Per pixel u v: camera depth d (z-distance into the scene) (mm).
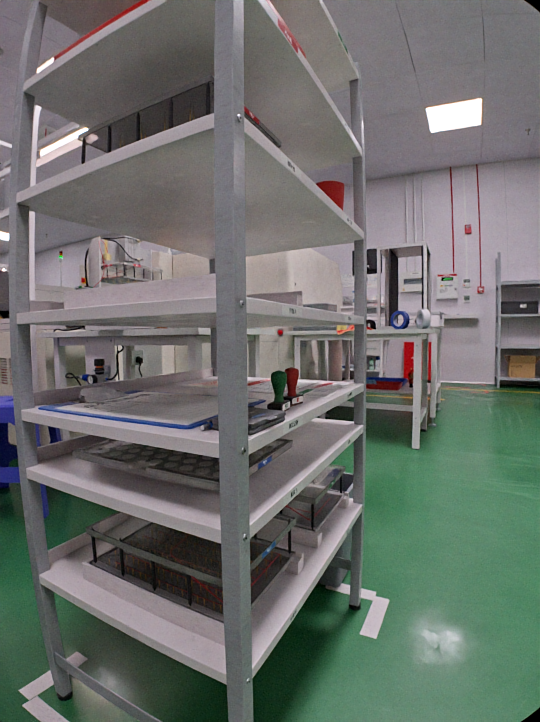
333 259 6345
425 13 2519
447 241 5491
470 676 697
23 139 587
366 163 5343
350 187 6129
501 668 702
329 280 3672
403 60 3120
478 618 875
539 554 1125
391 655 785
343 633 865
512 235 5064
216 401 660
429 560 1157
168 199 612
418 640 823
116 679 721
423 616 905
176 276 3414
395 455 2241
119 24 459
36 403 649
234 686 429
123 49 505
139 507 484
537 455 2113
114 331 1524
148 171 502
